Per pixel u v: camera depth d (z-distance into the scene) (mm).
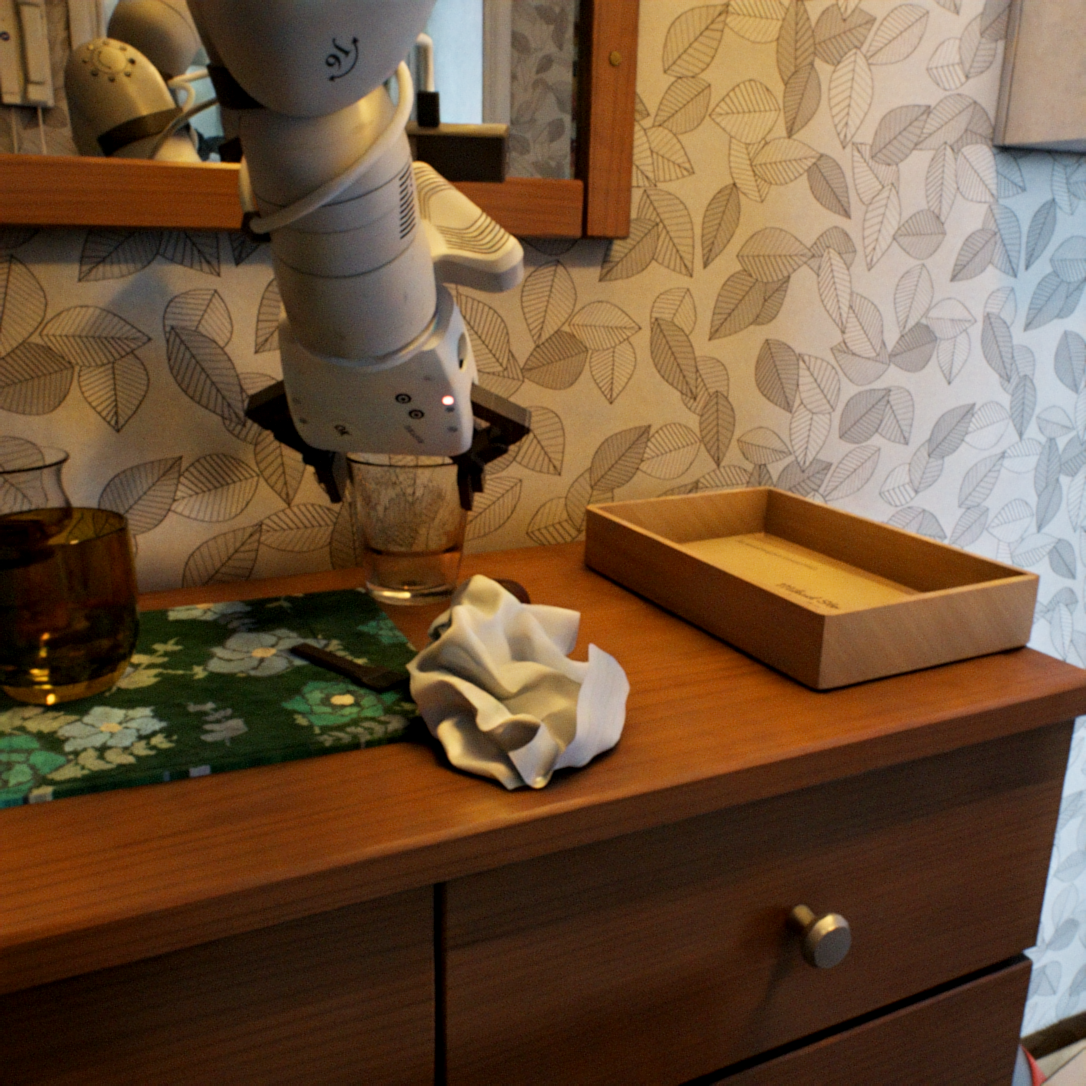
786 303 889
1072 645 1180
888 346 951
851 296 918
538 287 786
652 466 872
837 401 941
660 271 828
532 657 533
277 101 378
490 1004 486
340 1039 454
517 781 475
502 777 473
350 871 421
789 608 588
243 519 733
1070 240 1018
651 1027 536
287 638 629
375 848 426
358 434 598
